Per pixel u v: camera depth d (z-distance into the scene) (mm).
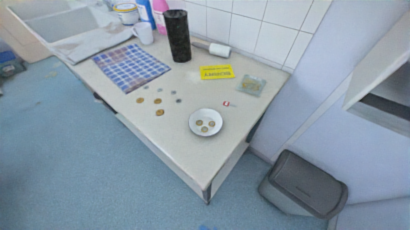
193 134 453
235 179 1187
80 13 1288
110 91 577
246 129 464
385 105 377
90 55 721
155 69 655
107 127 1505
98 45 768
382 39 412
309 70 604
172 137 447
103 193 1124
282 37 584
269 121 941
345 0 426
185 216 1033
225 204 1078
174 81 615
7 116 1598
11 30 1958
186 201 1090
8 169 1240
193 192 1128
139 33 763
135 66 674
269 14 563
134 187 1151
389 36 376
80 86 1908
